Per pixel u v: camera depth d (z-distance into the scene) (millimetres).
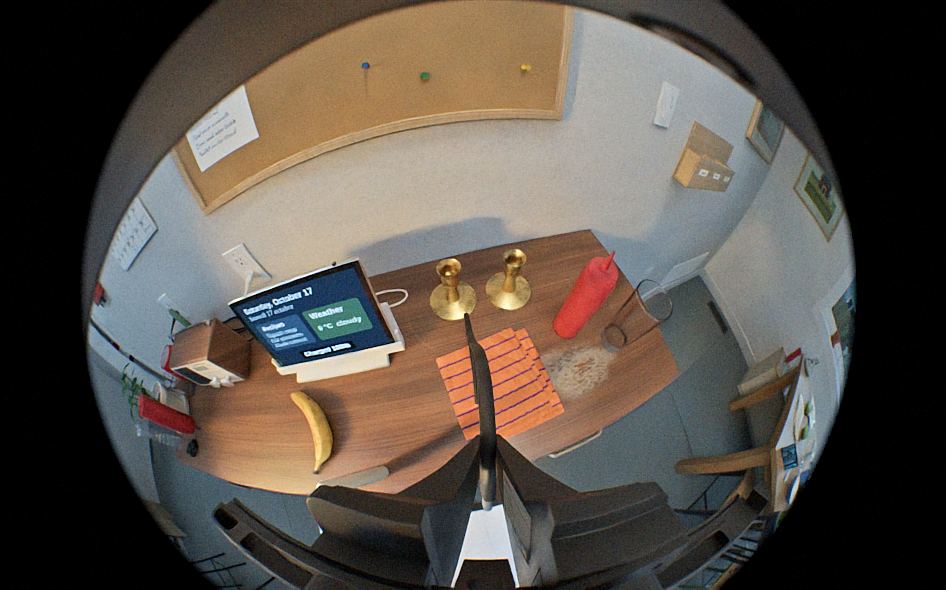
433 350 407
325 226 369
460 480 61
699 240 917
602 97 281
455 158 345
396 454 307
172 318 321
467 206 434
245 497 618
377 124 253
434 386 372
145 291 202
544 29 171
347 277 285
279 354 330
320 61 150
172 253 219
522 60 215
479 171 377
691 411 920
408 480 283
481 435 95
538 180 421
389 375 381
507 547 239
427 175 357
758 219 749
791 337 503
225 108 123
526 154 367
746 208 806
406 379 378
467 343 414
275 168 235
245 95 129
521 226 517
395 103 236
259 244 333
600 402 341
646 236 707
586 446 931
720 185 456
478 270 503
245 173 216
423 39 170
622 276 489
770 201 578
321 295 288
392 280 494
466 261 518
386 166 322
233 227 279
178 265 247
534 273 496
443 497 51
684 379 1045
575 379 368
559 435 318
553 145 360
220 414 295
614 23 148
